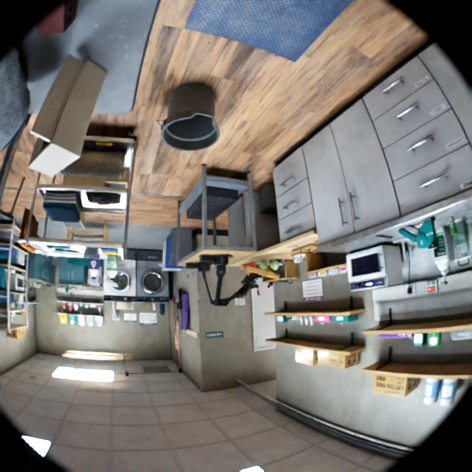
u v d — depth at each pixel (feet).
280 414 8.374
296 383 8.062
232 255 7.622
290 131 5.826
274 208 9.216
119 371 14.563
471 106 1.858
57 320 16.626
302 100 4.695
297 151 6.110
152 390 11.574
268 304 14.350
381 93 3.502
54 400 7.657
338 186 4.757
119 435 6.196
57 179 7.208
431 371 3.268
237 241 9.186
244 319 13.587
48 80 1.142
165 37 3.057
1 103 0.757
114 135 5.540
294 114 5.176
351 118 4.311
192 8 2.534
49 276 15.807
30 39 0.758
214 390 11.929
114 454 4.881
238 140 6.223
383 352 5.056
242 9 2.576
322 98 4.571
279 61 3.678
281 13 2.609
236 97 4.669
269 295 14.512
